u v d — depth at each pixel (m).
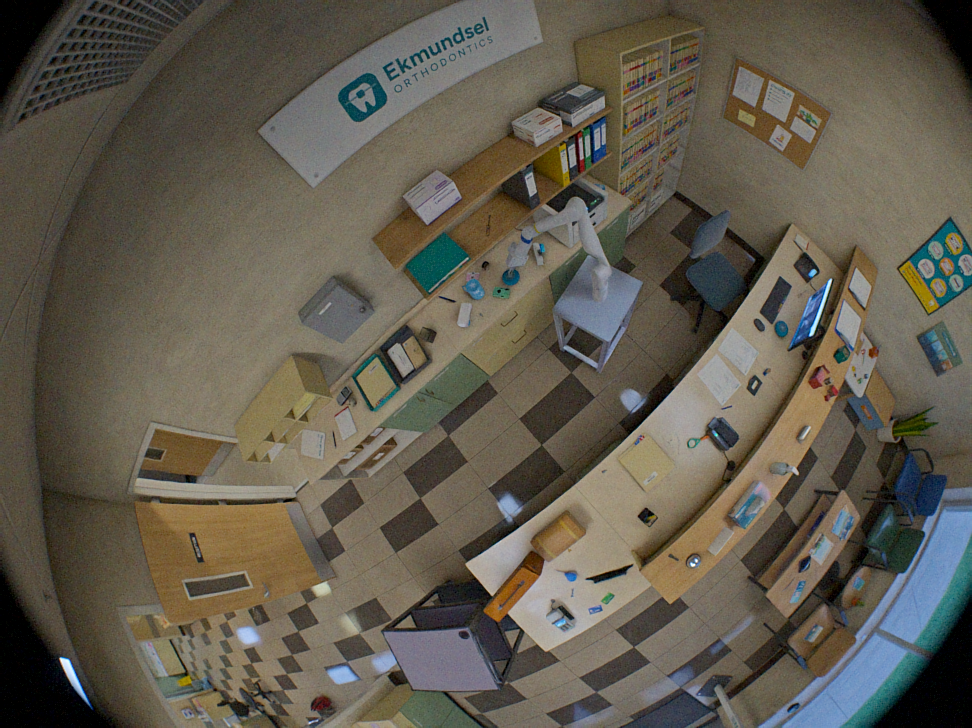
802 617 1.073
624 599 1.351
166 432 2.407
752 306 1.715
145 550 0.901
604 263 1.591
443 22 0.846
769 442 1.165
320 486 2.937
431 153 1.383
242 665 2.112
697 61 1.435
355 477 2.535
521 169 1.497
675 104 1.716
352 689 1.880
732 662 1.180
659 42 1.203
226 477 3.398
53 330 0.378
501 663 1.843
